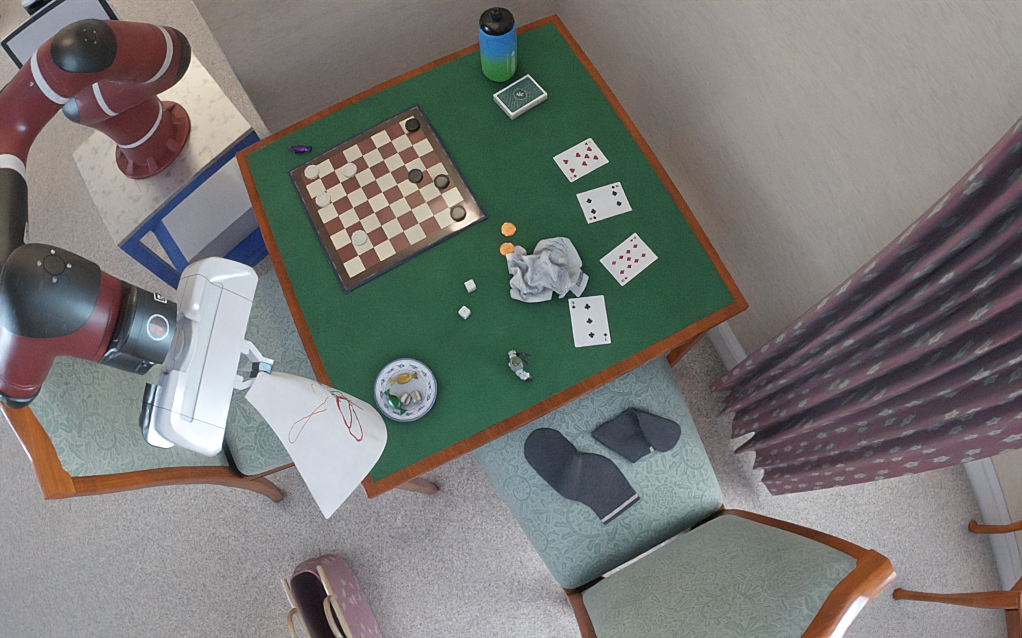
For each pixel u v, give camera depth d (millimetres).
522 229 1229
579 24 1741
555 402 1137
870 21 763
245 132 1360
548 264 1155
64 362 948
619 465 1285
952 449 854
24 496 1767
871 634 1605
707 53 1227
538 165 1266
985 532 1564
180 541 1739
